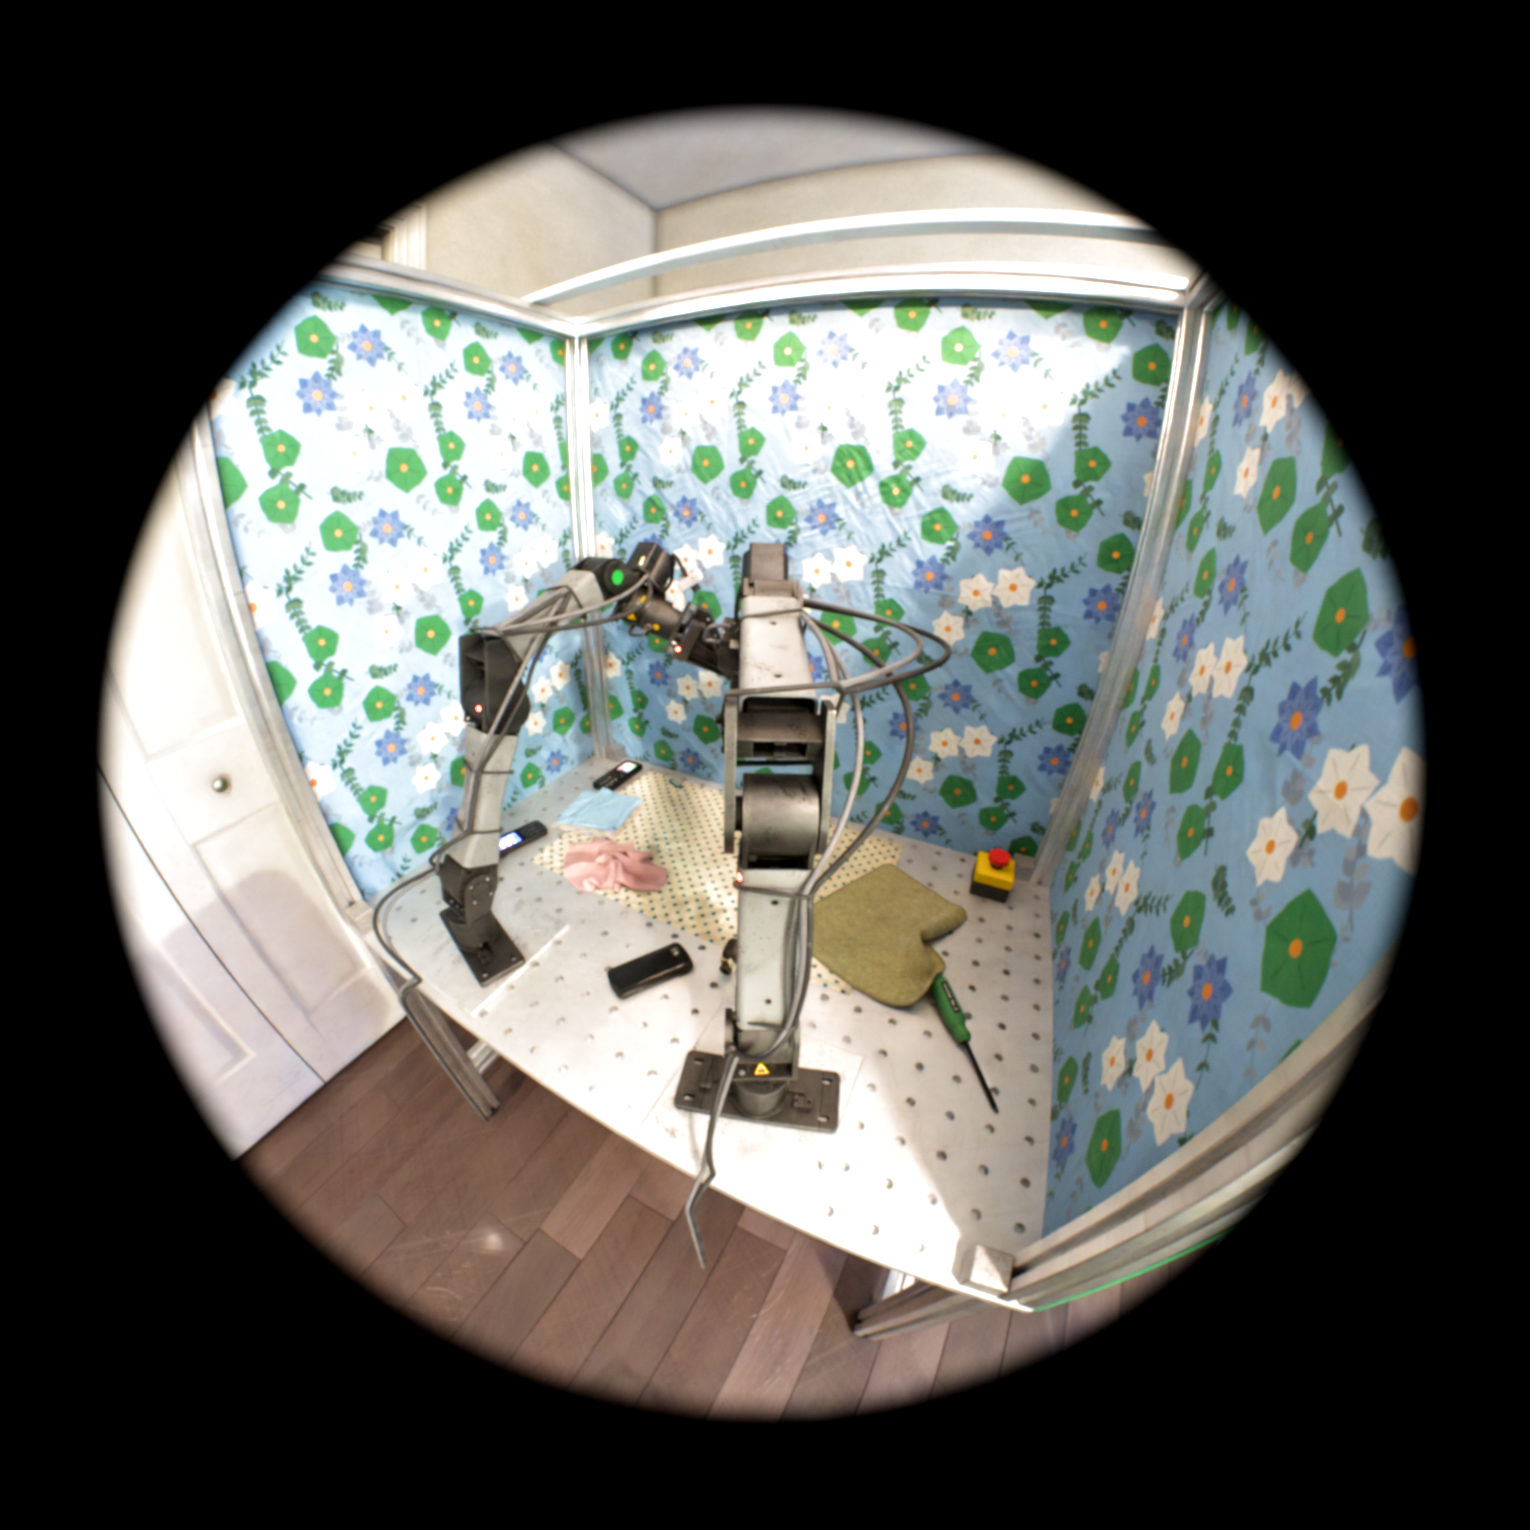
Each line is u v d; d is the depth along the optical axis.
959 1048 0.590
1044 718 0.790
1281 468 0.301
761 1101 0.475
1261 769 0.305
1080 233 0.389
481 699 0.585
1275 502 0.313
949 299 0.574
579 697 1.161
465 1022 0.582
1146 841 0.497
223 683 0.729
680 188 1.089
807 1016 0.636
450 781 0.879
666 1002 0.645
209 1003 0.758
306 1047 0.984
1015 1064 0.564
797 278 0.610
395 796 0.776
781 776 0.376
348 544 0.598
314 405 0.485
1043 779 0.833
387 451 0.603
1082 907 0.654
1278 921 0.245
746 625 0.448
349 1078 1.076
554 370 0.815
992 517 0.695
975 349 0.595
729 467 0.834
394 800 0.775
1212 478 0.444
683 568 0.747
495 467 0.782
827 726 0.342
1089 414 0.571
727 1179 0.446
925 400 0.658
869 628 0.859
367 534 0.620
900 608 0.820
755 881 0.382
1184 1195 0.191
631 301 1.296
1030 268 0.486
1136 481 0.582
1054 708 0.775
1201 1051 0.280
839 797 1.040
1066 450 0.607
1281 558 0.304
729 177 1.037
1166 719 0.514
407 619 0.722
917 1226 0.402
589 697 1.180
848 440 0.733
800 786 0.366
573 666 1.116
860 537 0.796
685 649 0.766
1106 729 0.715
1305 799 0.246
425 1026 0.848
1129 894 0.505
